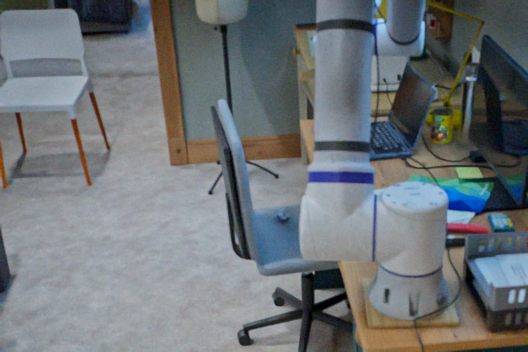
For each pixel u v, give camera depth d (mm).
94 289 3600
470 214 2474
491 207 2491
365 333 1988
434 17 3658
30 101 4236
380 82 3351
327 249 1937
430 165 2781
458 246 2326
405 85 2957
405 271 1953
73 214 4192
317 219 1912
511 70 2328
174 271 3712
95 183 4491
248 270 3707
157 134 5053
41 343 3276
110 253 3857
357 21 1846
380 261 1979
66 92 4339
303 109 4445
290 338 3272
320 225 1912
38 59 6288
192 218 4132
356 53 1859
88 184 4455
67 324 3382
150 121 5234
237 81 4458
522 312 1952
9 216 4187
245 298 3518
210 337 3288
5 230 4064
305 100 4417
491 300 1936
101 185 4469
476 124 2657
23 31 4450
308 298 3170
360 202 1912
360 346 2306
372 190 1943
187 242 3930
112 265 3766
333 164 1891
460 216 2471
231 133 2628
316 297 3514
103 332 3330
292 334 3294
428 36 3967
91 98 4626
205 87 4456
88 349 3237
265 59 4408
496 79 2453
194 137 4608
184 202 4281
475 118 2664
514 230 2384
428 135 2997
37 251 3886
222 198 4311
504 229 2381
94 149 4879
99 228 4063
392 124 3026
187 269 3724
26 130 5147
